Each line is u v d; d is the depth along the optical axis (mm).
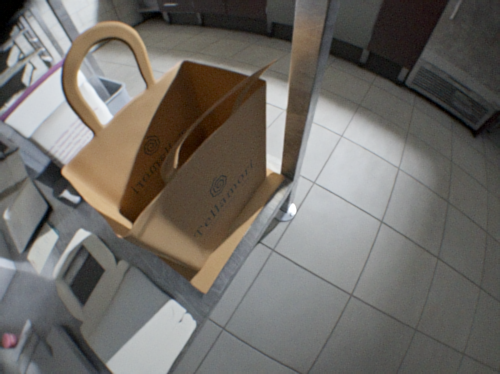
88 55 459
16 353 277
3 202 696
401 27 744
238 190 377
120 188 308
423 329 583
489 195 810
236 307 610
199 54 1138
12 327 303
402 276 653
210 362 540
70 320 343
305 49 205
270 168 505
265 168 439
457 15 528
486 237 721
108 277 377
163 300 370
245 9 1057
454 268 664
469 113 966
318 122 892
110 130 235
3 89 774
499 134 1044
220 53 1136
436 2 536
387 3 673
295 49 211
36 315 331
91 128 204
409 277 652
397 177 803
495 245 705
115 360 313
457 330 574
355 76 1079
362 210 742
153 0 1302
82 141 360
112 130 239
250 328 586
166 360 327
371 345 569
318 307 615
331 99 965
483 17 456
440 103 984
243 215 443
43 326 324
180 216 247
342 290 638
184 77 304
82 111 177
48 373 265
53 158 311
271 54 1132
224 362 543
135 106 252
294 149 391
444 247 696
